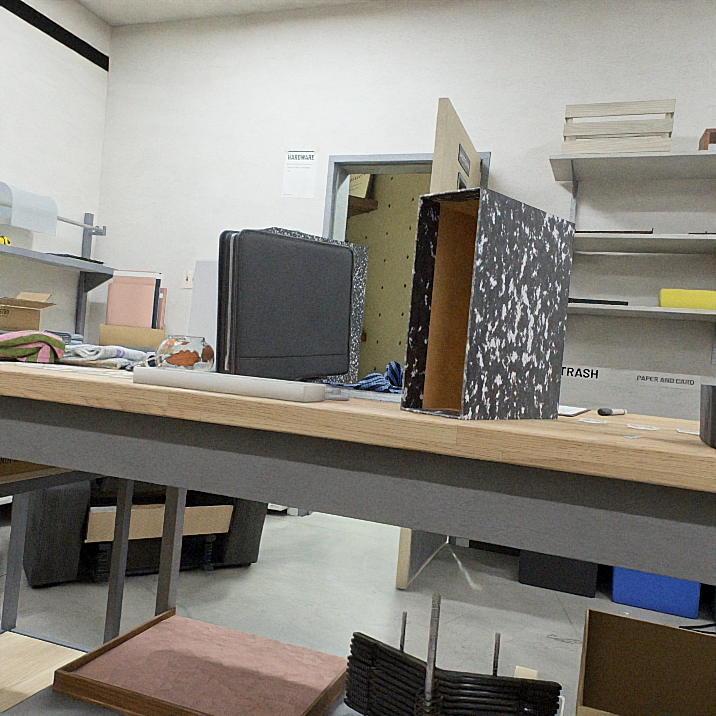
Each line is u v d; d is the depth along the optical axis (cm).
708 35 332.7
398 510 98.8
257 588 276.2
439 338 109.5
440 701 130.8
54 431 121.2
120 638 162.4
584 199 349.9
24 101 397.9
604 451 84.2
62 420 120.6
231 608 253.4
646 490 87.5
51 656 181.1
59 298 433.0
